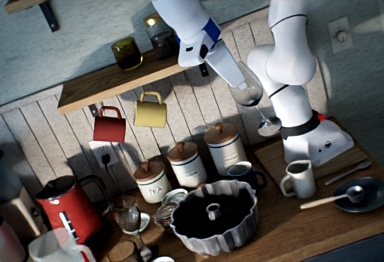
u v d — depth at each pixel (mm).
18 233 1813
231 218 1604
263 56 1620
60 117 1820
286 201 1604
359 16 1812
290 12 1547
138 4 1706
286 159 1763
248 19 1746
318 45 1836
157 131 1885
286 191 1641
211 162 1949
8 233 1683
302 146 1686
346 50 1857
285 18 1546
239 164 1704
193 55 1194
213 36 1205
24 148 1851
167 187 1839
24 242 1829
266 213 1586
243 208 1613
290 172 1603
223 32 1766
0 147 1839
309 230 1462
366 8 1804
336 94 1921
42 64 1748
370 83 1920
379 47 1867
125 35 1741
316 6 1779
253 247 1477
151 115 1620
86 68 1771
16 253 1700
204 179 1835
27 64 1743
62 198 1663
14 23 1685
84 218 1705
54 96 1787
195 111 1871
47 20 1678
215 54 1236
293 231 1480
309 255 1425
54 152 1870
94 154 1886
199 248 1471
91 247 1633
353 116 1966
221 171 1829
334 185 1596
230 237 1441
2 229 1668
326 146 1710
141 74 1582
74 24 1708
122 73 1651
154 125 1641
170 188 1857
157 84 1813
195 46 1199
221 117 1893
